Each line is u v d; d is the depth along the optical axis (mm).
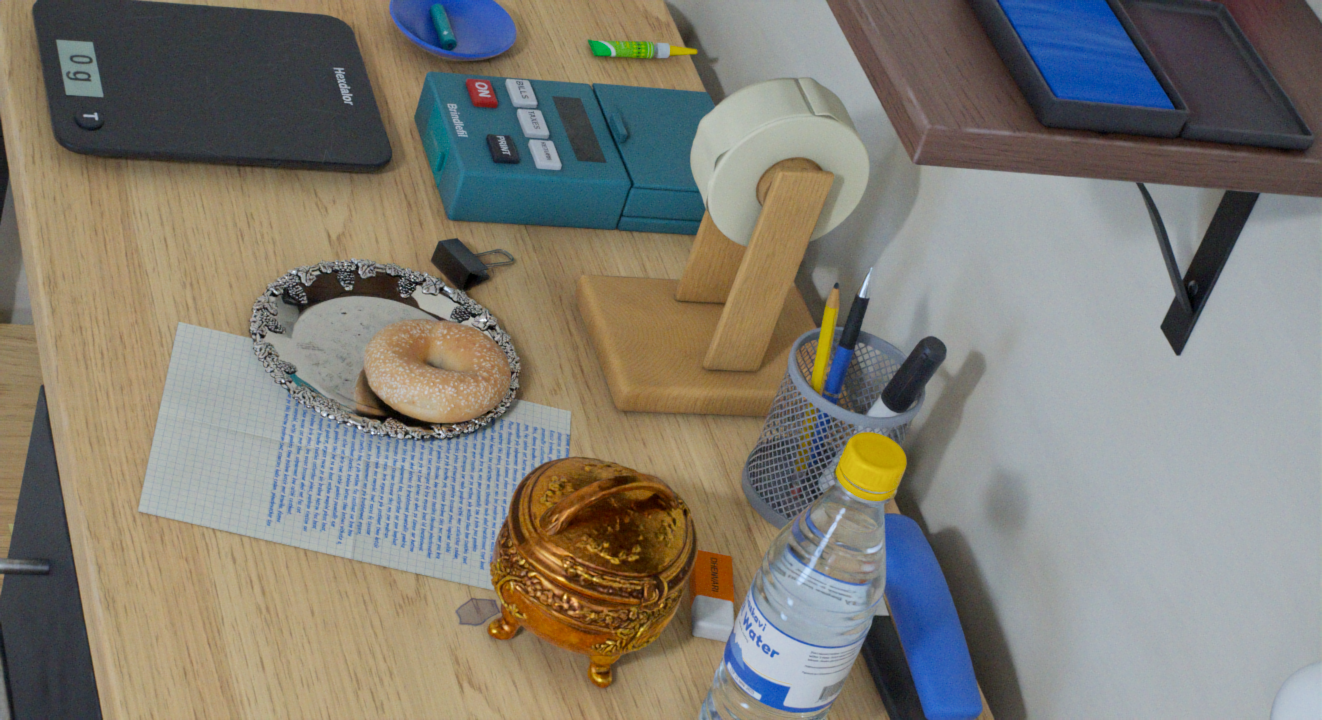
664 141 1944
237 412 1680
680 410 1786
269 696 1520
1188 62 1378
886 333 1902
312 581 1594
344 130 1891
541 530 1548
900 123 1296
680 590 1586
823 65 2004
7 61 1877
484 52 2017
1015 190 1751
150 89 1866
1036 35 1331
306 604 1580
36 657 1689
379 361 1711
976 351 1789
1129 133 1313
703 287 1841
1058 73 1311
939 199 1841
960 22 1349
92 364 1677
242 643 1544
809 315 1873
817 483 1759
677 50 2095
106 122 1826
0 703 1567
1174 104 1326
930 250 1850
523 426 1743
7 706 1567
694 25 2214
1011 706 1732
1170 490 1581
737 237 1752
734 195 1730
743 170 1718
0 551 2010
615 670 1609
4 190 2081
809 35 2026
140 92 1860
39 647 1681
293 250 1811
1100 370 1654
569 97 1952
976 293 1792
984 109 1296
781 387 1744
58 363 1670
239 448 1658
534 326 1821
